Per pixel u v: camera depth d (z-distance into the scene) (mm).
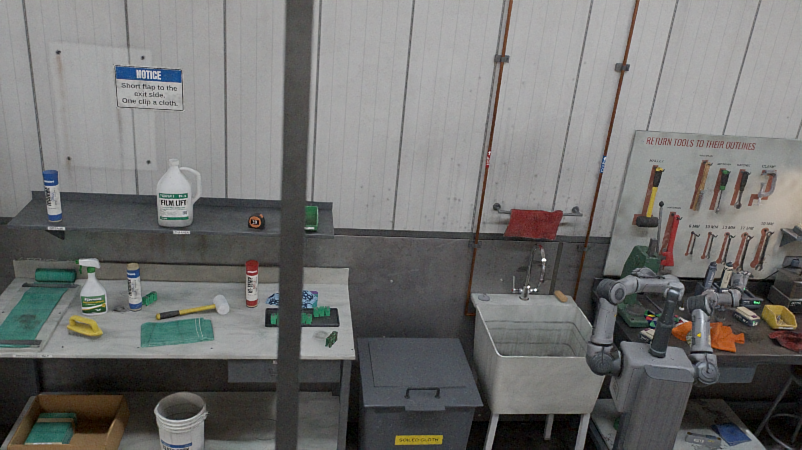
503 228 3575
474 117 3319
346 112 3236
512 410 3310
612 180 3539
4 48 2952
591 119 3393
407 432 3160
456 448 3237
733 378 3367
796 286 3634
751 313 3567
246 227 3132
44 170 3178
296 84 1032
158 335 2979
